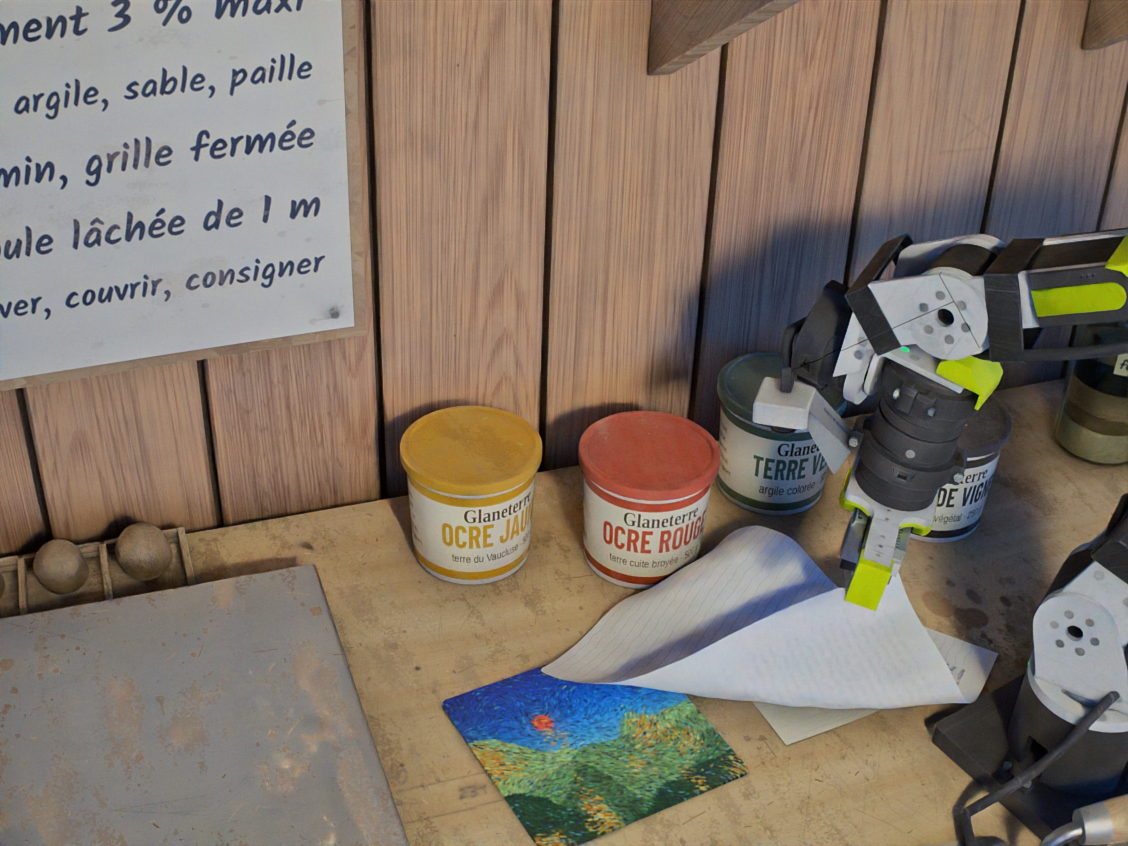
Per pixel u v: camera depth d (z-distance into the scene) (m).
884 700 0.975
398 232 1.083
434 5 0.993
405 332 1.134
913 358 0.873
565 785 0.932
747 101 1.121
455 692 1.005
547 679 1.016
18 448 1.071
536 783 0.933
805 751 0.965
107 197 0.965
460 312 1.140
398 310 1.120
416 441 1.088
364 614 1.071
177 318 1.034
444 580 1.107
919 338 0.840
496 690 1.005
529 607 1.084
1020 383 1.400
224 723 0.909
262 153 0.987
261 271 1.037
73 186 0.952
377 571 1.113
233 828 0.836
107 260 0.990
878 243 1.242
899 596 1.001
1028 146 1.240
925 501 0.915
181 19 0.915
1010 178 1.253
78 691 0.926
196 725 0.906
